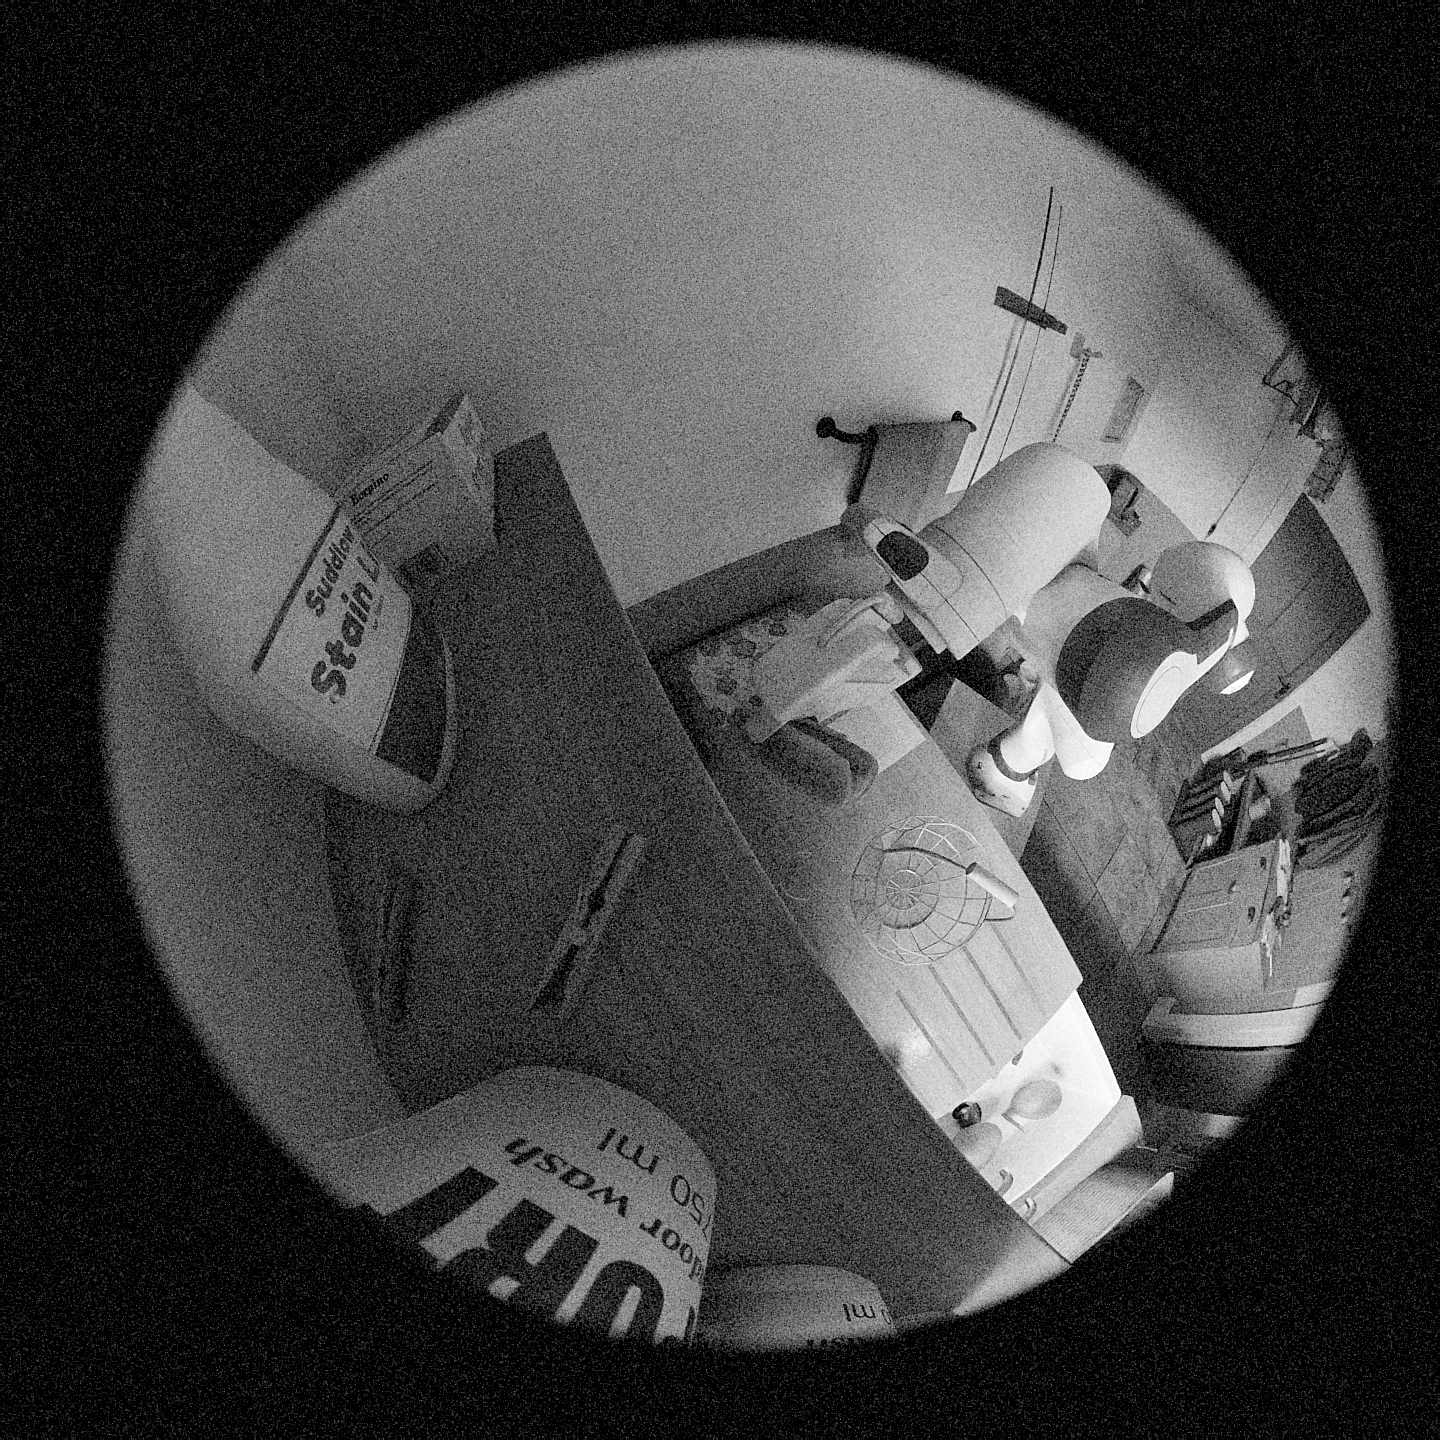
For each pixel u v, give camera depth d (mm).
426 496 140
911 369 475
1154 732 1573
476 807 120
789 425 498
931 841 583
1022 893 518
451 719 129
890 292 328
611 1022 86
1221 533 853
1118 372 616
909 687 1617
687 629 785
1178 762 1446
